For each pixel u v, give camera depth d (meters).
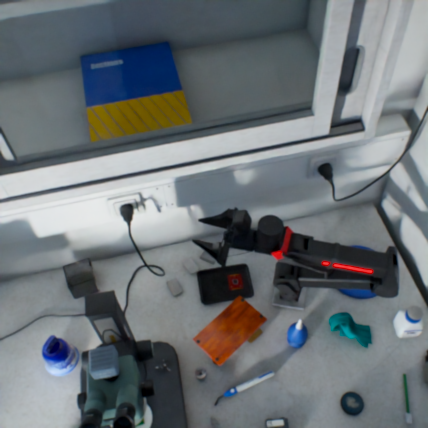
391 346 1.402
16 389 1.376
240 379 1.366
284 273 1.388
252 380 1.347
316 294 1.503
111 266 1.589
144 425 1.275
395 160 1.414
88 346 1.439
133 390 1.056
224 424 1.301
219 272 1.556
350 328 1.387
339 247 1.279
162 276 1.560
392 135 1.327
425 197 1.401
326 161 1.330
